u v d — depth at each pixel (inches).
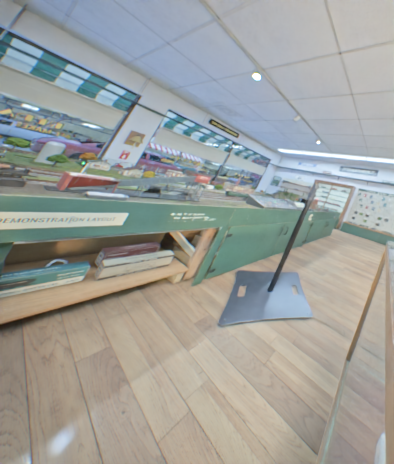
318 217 105.76
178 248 54.69
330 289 57.27
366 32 54.13
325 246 109.72
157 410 20.02
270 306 41.33
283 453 19.06
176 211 33.36
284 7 52.58
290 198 147.07
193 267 45.19
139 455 16.72
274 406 22.97
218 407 21.54
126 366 23.44
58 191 24.41
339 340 36.75
